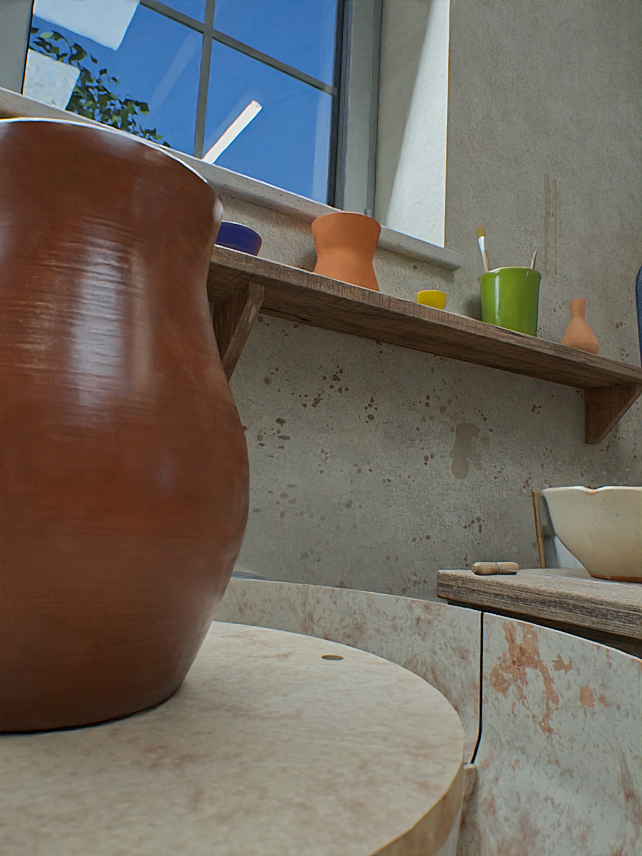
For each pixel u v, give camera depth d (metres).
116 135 0.208
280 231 0.999
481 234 1.167
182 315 0.219
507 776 0.315
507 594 0.604
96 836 0.129
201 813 0.141
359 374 1.060
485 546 1.188
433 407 1.147
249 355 0.948
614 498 0.633
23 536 0.168
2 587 0.169
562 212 1.422
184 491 0.193
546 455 1.312
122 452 0.181
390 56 1.433
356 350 1.061
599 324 1.461
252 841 0.130
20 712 0.178
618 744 0.256
